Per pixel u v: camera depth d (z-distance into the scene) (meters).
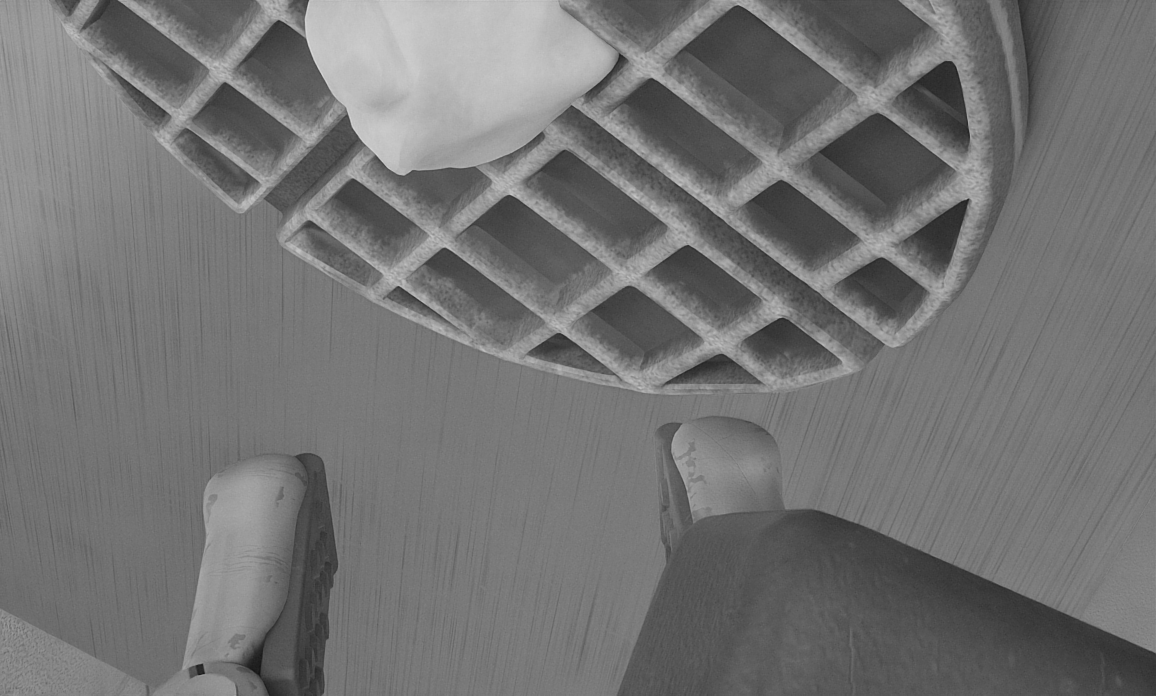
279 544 0.251
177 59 0.430
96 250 0.521
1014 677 0.106
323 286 0.487
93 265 0.526
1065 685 0.106
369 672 0.612
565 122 0.385
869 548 0.107
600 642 0.541
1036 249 0.376
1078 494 0.416
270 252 0.487
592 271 0.413
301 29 0.395
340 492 0.548
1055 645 0.107
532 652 0.560
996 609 0.107
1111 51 0.339
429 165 0.369
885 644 0.105
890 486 0.442
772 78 0.358
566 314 0.419
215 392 0.542
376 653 0.602
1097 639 0.108
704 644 0.110
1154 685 0.107
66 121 0.488
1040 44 0.344
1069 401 0.399
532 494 0.507
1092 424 0.401
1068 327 0.386
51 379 0.578
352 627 0.598
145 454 0.583
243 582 0.246
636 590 0.515
